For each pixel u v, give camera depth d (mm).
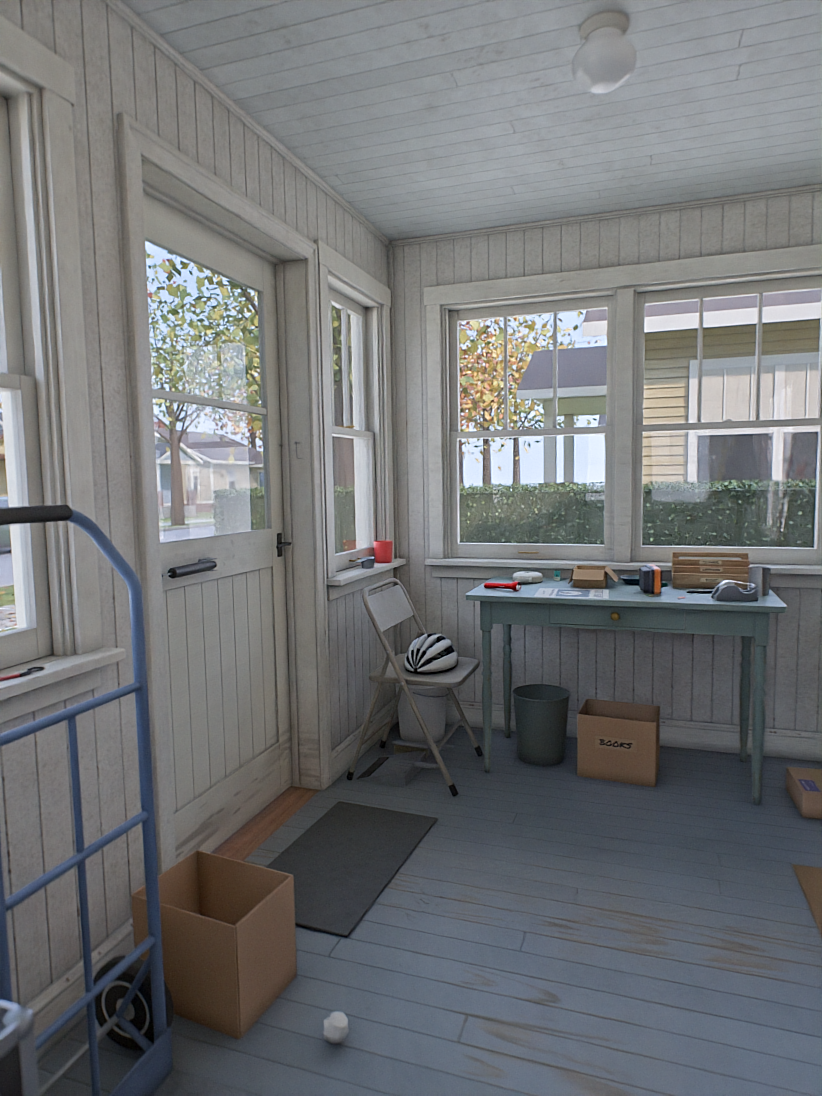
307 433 2655
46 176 1498
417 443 3441
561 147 2454
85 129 1602
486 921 1933
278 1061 1475
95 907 1664
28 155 1476
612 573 2990
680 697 3154
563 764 2991
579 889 2077
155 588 1827
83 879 1238
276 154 2396
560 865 2208
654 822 2474
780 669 3012
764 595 2669
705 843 2327
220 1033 1553
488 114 2225
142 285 1765
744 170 2661
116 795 1724
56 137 1503
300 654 2752
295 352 2641
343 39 1838
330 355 2996
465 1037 1531
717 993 1650
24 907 1475
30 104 1476
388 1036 1537
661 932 1875
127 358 1738
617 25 1756
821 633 2949
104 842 1277
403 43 1858
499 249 3230
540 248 3171
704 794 2687
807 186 2805
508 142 2411
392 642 3522
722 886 2081
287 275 2623
